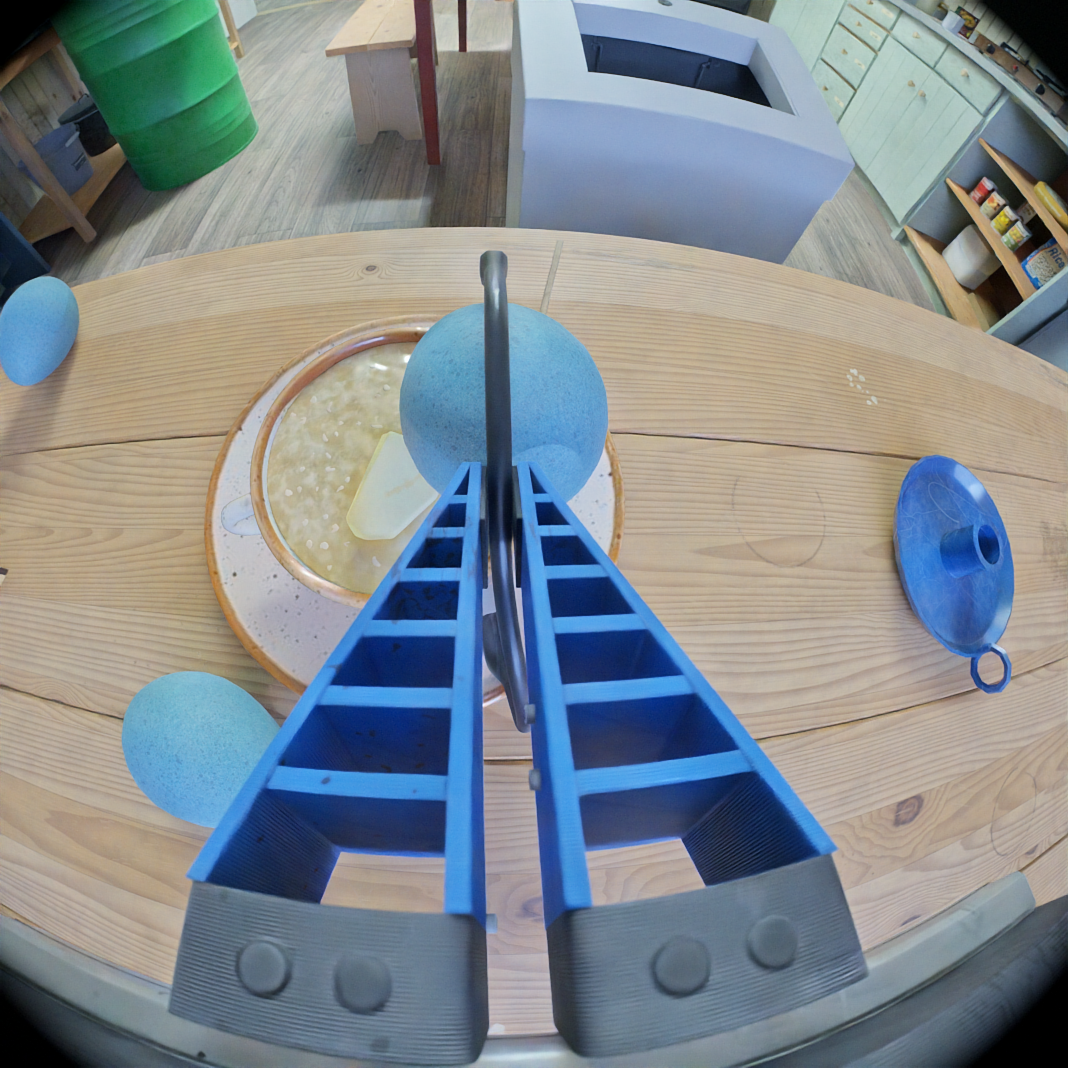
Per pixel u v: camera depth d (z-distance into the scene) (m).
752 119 0.358
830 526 0.219
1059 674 0.204
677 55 0.438
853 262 1.347
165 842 0.155
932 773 0.184
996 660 0.204
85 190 1.140
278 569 0.187
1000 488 0.240
